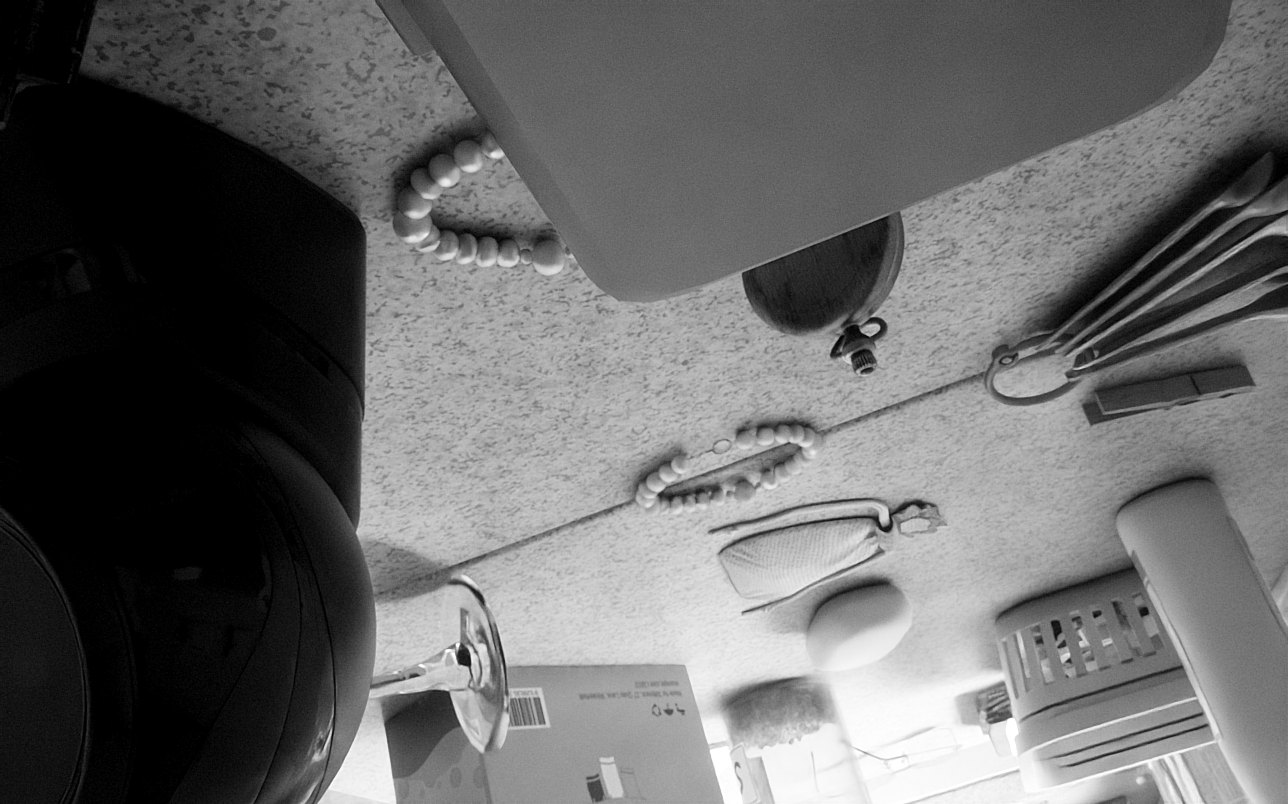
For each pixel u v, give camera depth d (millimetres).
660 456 524
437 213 350
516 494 519
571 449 497
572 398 461
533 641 684
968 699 1119
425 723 706
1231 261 506
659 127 217
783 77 215
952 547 734
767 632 786
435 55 300
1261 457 732
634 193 231
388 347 401
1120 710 824
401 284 374
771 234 255
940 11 212
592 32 194
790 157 234
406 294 379
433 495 500
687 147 224
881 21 210
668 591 672
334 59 294
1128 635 903
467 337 407
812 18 205
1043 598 874
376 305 380
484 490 508
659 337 439
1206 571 709
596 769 714
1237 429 680
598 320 419
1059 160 410
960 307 480
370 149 322
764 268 372
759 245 257
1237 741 686
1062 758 1038
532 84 200
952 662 983
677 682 786
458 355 415
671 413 492
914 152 244
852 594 747
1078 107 246
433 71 304
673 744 760
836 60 215
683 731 770
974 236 437
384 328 391
